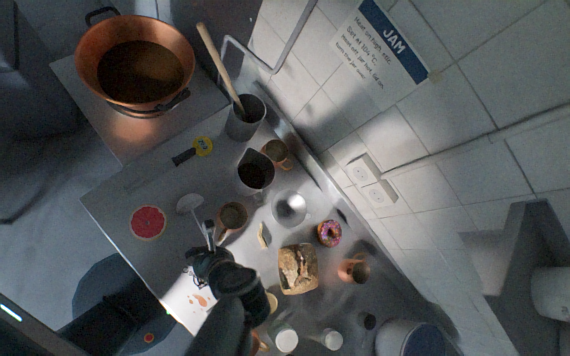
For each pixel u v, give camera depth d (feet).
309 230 2.848
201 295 2.221
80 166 4.229
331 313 2.719
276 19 1.922
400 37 1.344
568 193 1.163
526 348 1.075
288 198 2.694
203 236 2.358
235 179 2.311
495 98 1.183
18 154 3.814
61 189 4.013
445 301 2.661
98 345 2.315
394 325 2.798
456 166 1.605
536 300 1.124
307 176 3.001
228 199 2.546
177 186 2.361
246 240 2.525
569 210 1.204
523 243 1.221
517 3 0.892
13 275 3.429
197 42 3.043
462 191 1.684
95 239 4.087
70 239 3.912
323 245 2.877
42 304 3.515
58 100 3.594
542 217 1.310
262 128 2.898
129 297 3.500
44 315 3.491
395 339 2.594
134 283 3.577
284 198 2.677
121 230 2.062
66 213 3.971
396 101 1.640
